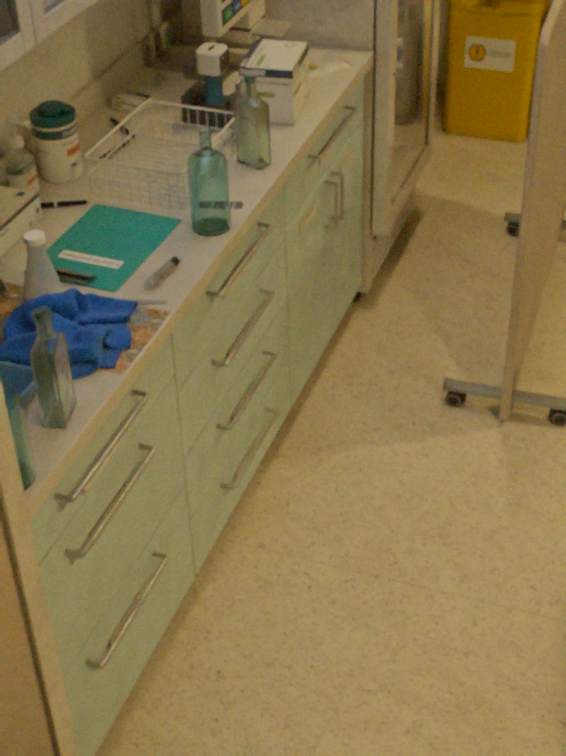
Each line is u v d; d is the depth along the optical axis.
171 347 2.542
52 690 2.103
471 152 4.997
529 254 3.330
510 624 2.959
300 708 2.770
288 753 2.674
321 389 3.729
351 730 2.719
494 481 3.376
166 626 2.830
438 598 3.031
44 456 2.104
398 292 4.159
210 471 2.923
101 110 3.244
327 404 3.669
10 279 2.570
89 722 2.496
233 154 3.008
